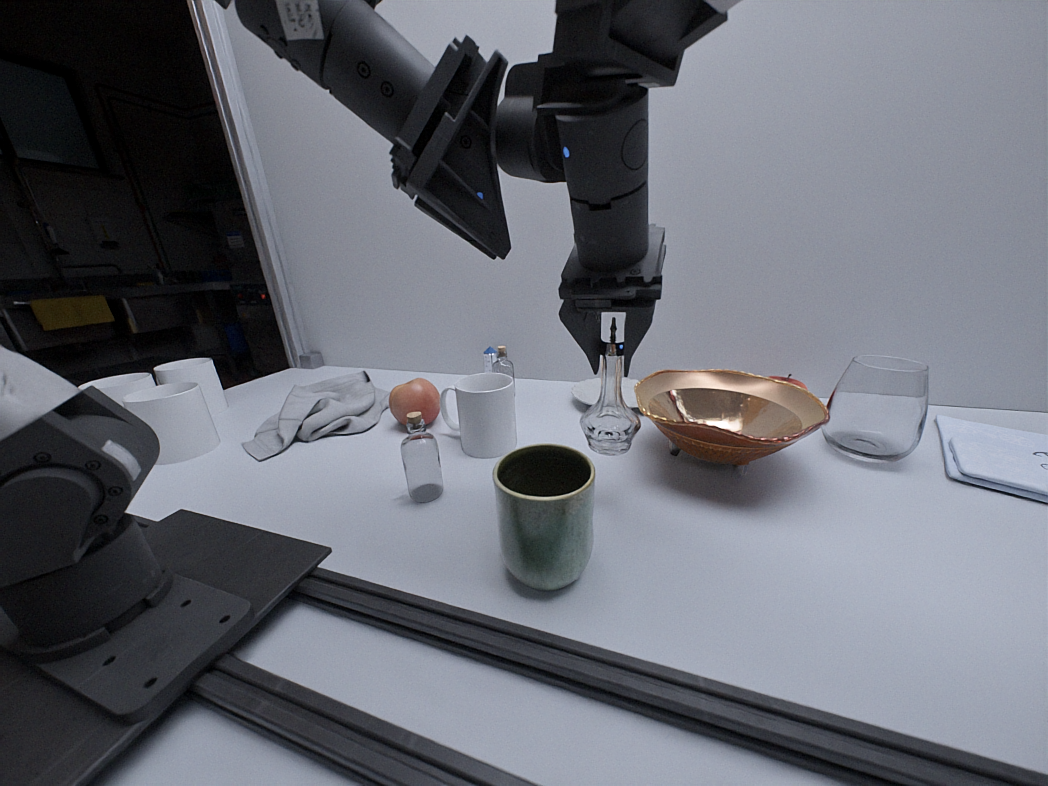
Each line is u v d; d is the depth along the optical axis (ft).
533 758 0.640
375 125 0.814
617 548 1.085
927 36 1.501
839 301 1.897
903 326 1.850
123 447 0.734
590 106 0.696
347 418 1.856
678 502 1.270
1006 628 0.817
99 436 0.711
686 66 1.766
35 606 0.685
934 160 1.616
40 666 0.708
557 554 0.866
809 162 1.747
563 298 0.990
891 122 1.617
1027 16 1.407
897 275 1.789
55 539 0.650
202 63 10.399
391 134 0.817
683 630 0.843
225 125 2.521
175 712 0.729
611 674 0.701
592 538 0.948
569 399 2.208
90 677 0.685
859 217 1.759
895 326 1.860
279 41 0.708
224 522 1.138
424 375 2.789
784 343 2.040
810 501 1.246
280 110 2.496
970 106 1.530
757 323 2.047
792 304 1.965
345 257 2.740
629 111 0.685
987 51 1.466
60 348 8.890
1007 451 1.388
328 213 2.656
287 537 1.063
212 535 1.084
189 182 11.335
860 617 0.855
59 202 8.909
